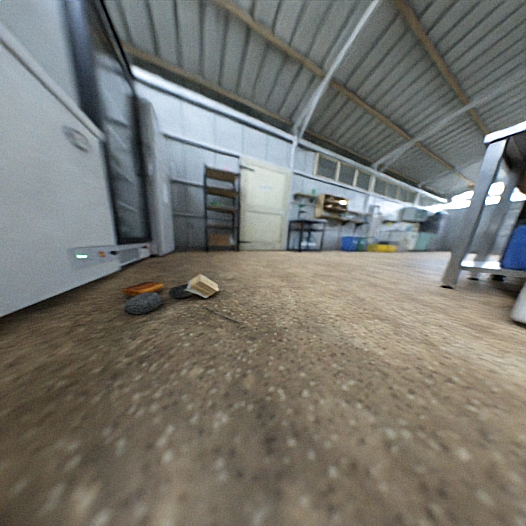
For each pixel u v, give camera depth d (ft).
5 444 0.429
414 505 0.351
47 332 0.922
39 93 1.175
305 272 3.023
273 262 4.294
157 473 0.386
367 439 0.467
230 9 4.670
